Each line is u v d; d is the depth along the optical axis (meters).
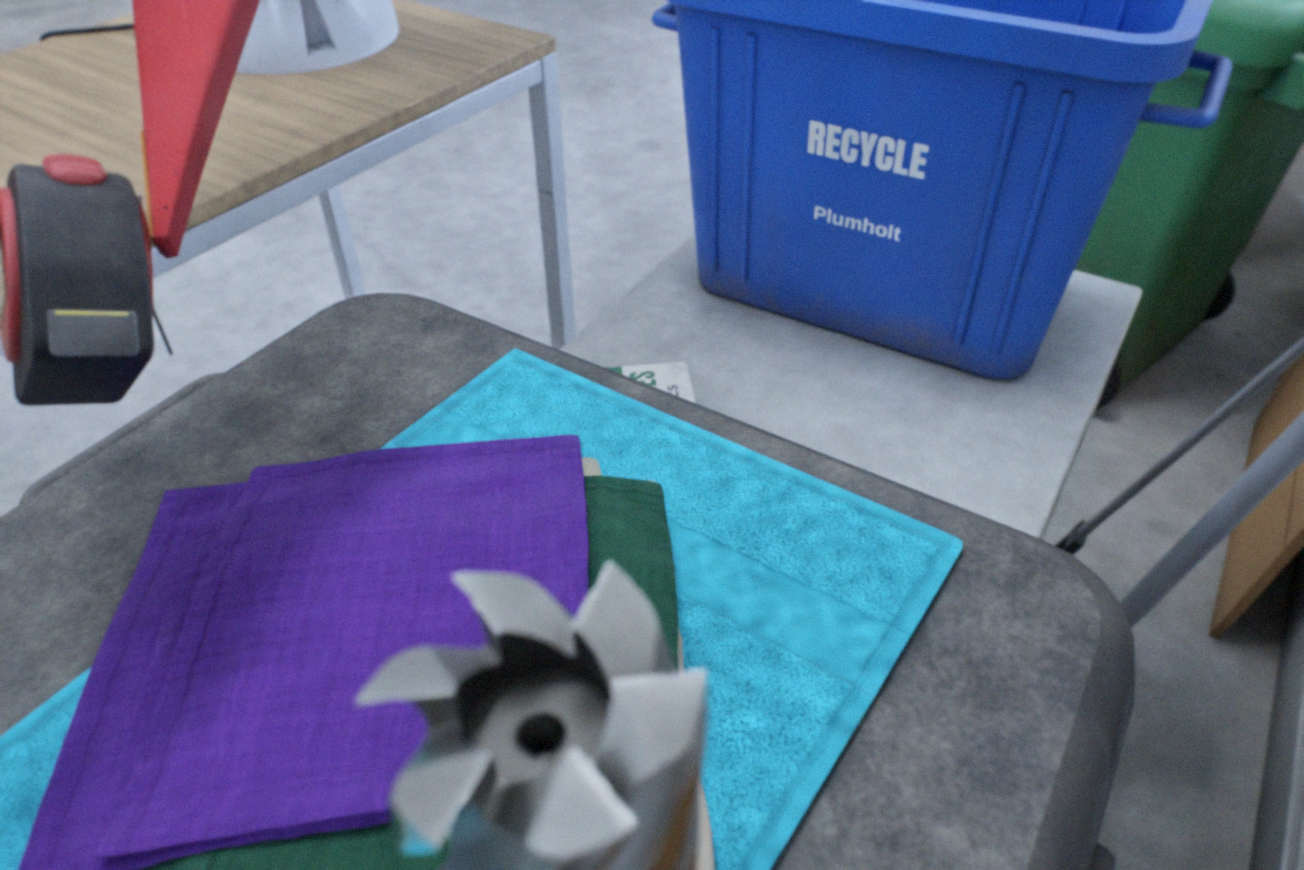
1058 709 0.321
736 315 0.856
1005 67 0.614
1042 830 0.291
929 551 0.370
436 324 0.499
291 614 0.329
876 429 0.736
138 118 0.807
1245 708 1.074
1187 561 0.782
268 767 0.286
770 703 0.320
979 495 0.680
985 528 0.385
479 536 0.356
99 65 0.904
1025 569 0.368
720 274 0.858
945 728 0.317
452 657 0.145
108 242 0.273
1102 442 1.415
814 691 0.323
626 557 0.349
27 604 0.361
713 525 0.382
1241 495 0.725
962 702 0.324
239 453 0.425
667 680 0.136
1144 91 0.594
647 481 0.395
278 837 0.272
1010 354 0.754
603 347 0.822
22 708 0.327
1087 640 0.343
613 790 0.131
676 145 2.213
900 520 0.383
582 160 2.160
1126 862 0.945
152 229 0.288
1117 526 1.287
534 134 1.010
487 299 1.730
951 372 0.789
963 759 0.308
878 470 0.701
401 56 0.912
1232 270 1.772
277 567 0.347
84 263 0.267
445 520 0.365
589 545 0.355
